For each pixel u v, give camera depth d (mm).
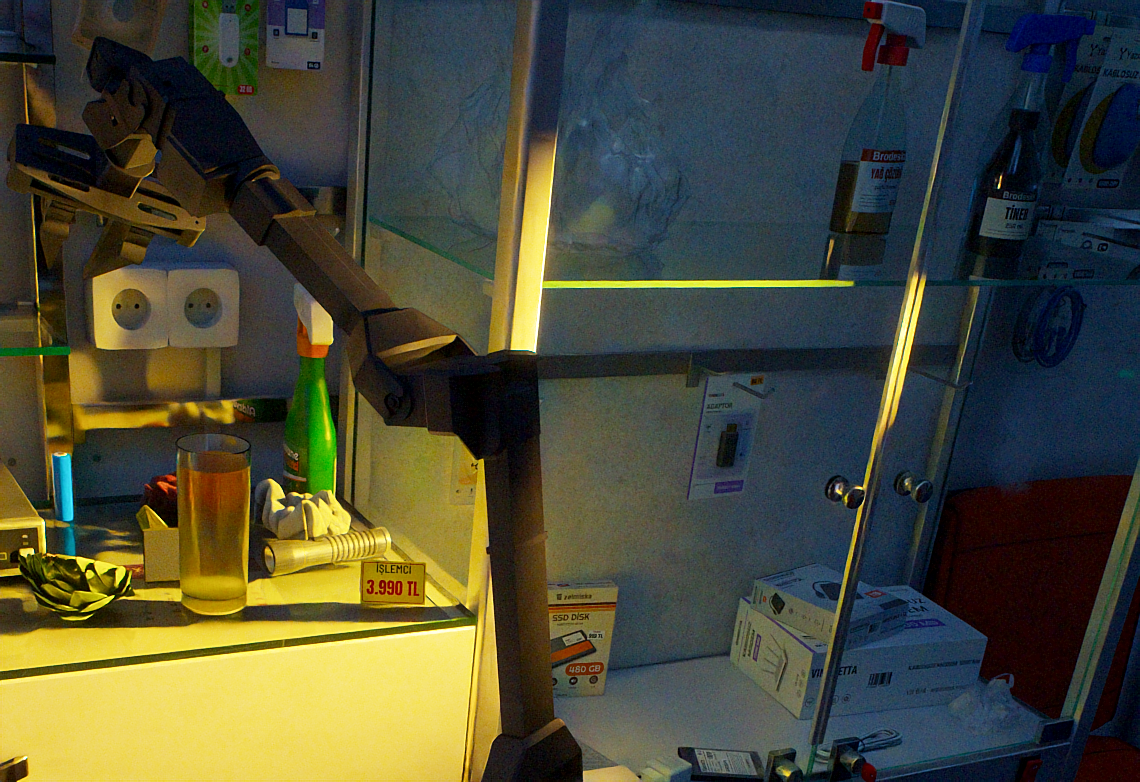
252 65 1443
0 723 1229
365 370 976
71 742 1267
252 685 1322
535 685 1052
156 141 1047
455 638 1399
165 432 1625
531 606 1029
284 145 1539
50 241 1165
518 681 1037
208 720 1318
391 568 1395
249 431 1668
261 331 1621
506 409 963
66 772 1278
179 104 1022
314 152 1556
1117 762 2398
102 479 1617
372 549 1478
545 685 1063
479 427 973
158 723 1297
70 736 1264
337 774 1410
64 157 1113
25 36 1359
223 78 1435
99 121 1069
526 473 996
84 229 1489
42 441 1552
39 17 1357
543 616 1045
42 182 1096
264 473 1700
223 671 1302
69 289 1509
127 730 1286
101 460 1607
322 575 1477
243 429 1664
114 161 1095
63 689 1241
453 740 1455
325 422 1556
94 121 1073
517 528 998
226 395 1636
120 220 1148
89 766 1286
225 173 1010
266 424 1674
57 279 1471
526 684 1041
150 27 1376
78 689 1247
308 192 1551
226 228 1552
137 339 1522
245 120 1510
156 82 1028
